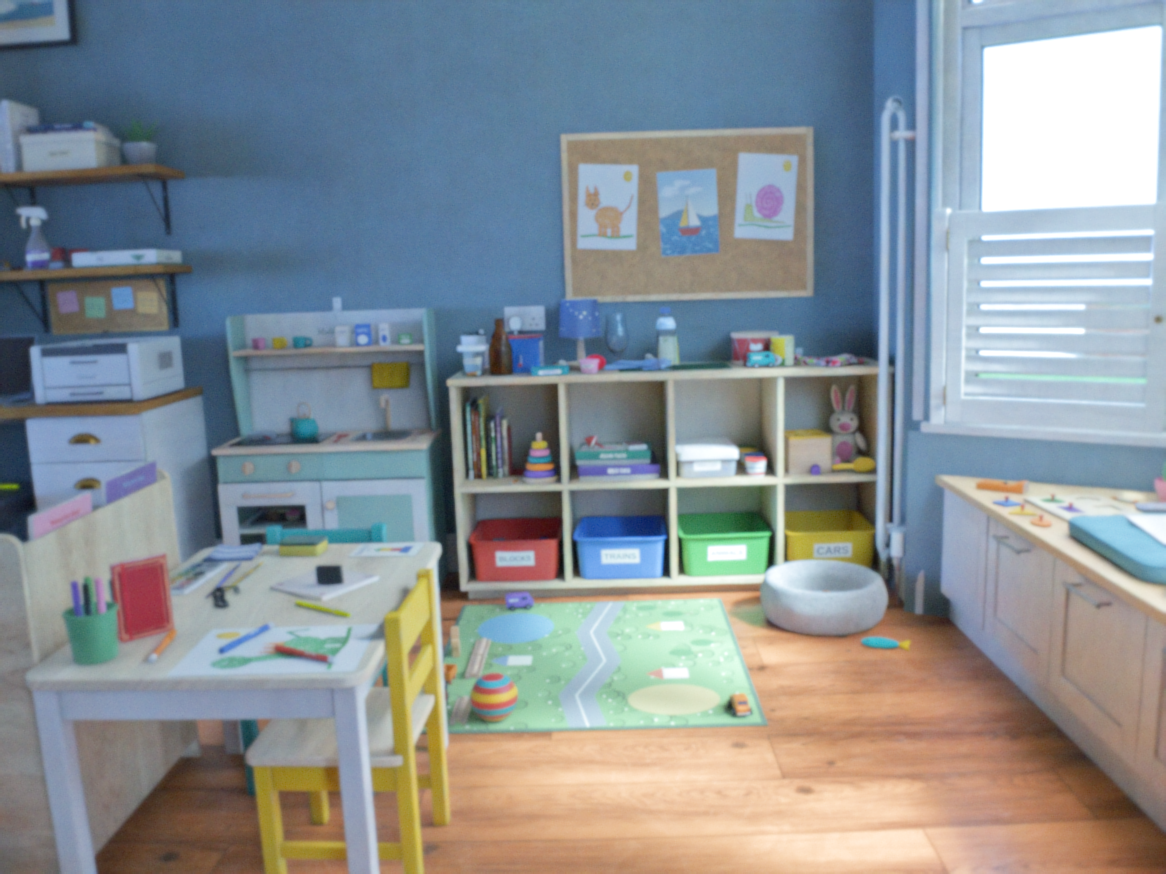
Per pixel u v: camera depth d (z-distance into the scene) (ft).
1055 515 8.003
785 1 11.129
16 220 11.634
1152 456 8.696
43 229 11.649
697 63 11.255
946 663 8.846
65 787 5.057
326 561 6.947
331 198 11.554
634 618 10.293
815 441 10.918
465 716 7.991
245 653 5.212
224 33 11.257
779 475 10.761
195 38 11.269
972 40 9.236
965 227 9.205
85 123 10.842
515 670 9.012
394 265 11.674
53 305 11.767
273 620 5.736
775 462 10.893
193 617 5.821
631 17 11.181
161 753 6.848
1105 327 8.664
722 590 11.111
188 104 11.393
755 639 9.623
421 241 11.624
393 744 5.488
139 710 5.017
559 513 12.047
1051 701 7.639
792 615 9.646
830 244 11.571
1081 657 6.986
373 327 11.692
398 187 11.525
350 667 4.986
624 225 11.514
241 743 7.520
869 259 11.593
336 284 11.718
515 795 6.828
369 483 10.843
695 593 11.085
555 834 6.322
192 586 6.352
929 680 8.494
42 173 10.739
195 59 11.309
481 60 11.279
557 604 10.816
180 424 11.306
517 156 11.452
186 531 11.379
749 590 11.108
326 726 5.878
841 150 11.393
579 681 8.720
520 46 11.248
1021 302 9.041
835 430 11.350
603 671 8.926
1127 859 5.754
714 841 6.180
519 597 10.643
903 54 10.143
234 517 10.925
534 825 6.437
